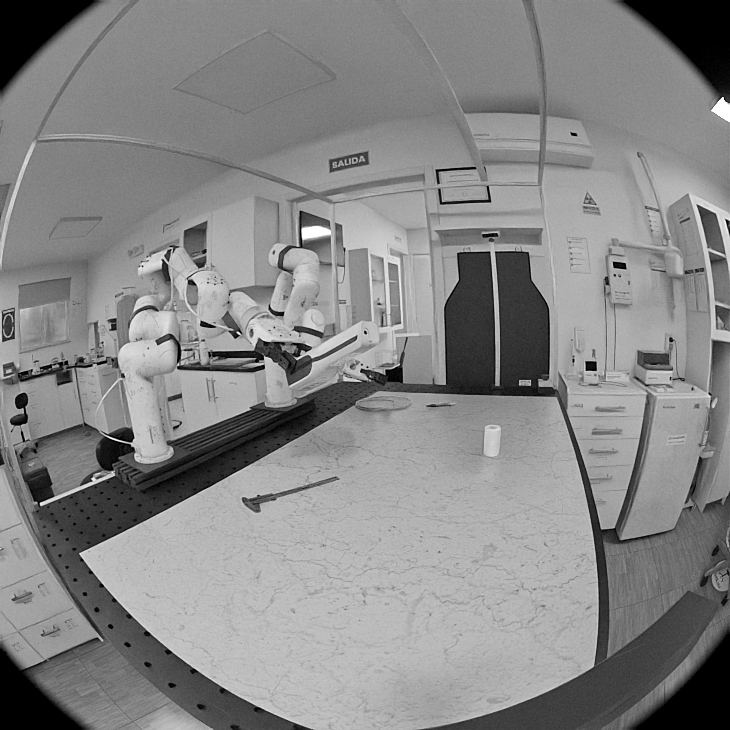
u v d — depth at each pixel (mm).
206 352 2516
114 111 940
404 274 5542
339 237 3291
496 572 442
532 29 268
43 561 563
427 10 628
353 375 1061
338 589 447
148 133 1397
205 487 779
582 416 1354
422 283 5531
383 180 2042
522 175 1664
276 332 731
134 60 573
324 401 1593
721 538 602
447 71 1178
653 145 1065
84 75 415
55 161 1025
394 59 1106
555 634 266
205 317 759
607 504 1316
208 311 751
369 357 4200
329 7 627
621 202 1400
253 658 287
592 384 1424
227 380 2370
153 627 293
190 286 821
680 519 1117
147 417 792
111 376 3323
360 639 338
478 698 196
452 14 627
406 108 1671
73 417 3586
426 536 574
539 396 1421
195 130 1596
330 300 3329
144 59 612
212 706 173
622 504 1273
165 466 790
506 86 1212
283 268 1117
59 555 358
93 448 3029
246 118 1622
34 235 1954
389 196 3668
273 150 2206
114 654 601
